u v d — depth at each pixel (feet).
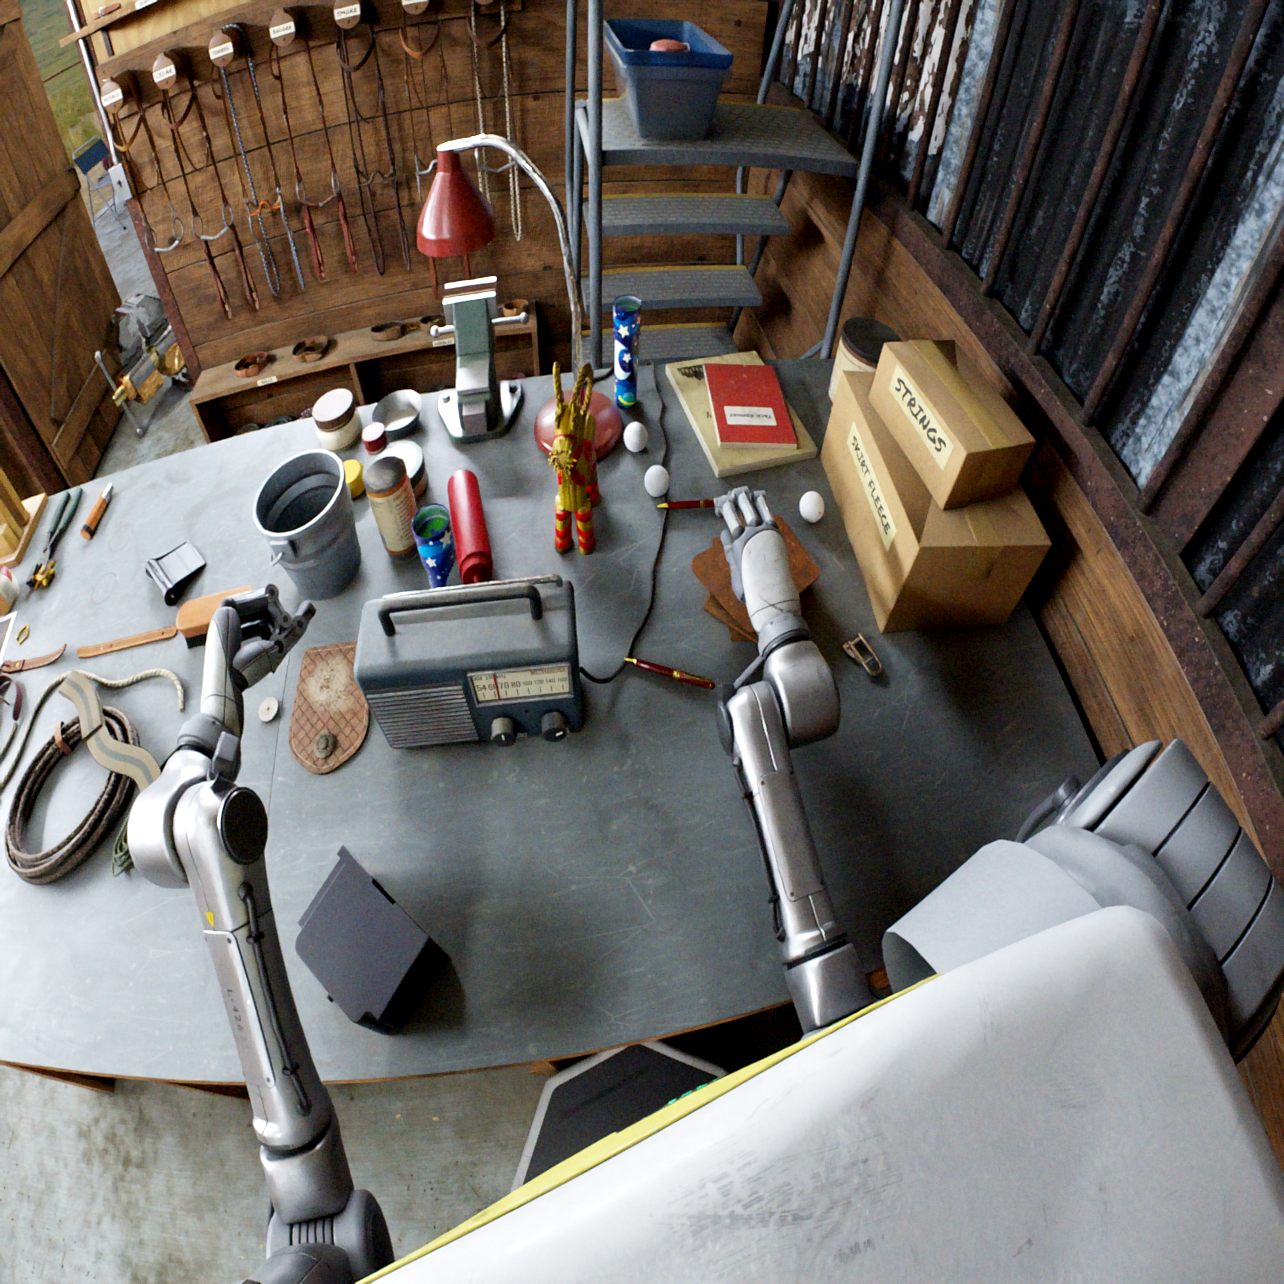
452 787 2.399
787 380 3.932
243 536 3.003
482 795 2.394
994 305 3.212
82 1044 1.643
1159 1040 0.318
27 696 2.365
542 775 2.457
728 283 5.820
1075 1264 0.252
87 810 2.129
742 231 4.802
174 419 8.395
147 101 4.086
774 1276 0.263
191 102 4.133
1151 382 2.311
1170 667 2.226
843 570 3.110
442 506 2.368
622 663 2.723
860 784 2.518
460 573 2.564
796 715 2.122
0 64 4.195
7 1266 2.657
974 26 2.887
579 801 2.413
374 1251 1.237
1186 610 2.098
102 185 12.371
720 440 3.410
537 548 3.051
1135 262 2.281
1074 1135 0.293
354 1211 1.263
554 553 3.040
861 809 2.461
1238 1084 0.296
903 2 2.764
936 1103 0.309
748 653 2.815
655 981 2.088
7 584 2.577
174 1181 3.552
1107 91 2.119
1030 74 2.624
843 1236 0.273
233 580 2.846
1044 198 2.776
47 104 5.382
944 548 2.522
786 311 6.195
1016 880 0.550
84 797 2.157
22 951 1.748
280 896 2.097
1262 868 0.506
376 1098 4.250
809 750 2.586
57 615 2.646
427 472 3.294
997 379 3.213
